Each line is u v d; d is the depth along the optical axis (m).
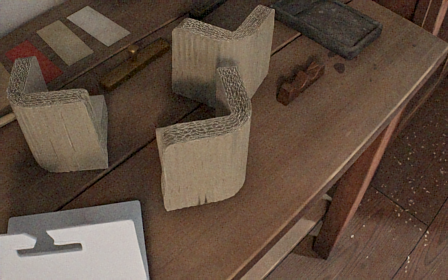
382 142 0.836
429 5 0.883
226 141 0.418
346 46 0.643
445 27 1.065
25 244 0.346
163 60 0.642
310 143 0.553
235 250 0.459
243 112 0.429
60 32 0.683
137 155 0.533
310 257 1.245
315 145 0.551
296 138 0.557
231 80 0.457
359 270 1.219
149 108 0.582
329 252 1.199
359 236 1.289
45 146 0.471
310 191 0.508
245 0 0.747
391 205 1.360
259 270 1.009
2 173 0.507
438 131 1.564
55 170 0.505
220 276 0.440
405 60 0.664
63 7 0.730
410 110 1.293
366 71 0.642
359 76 0.635
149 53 0.634
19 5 0.720
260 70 0.585
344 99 0.603
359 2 0.761
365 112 0.589
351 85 0.622
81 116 0.444
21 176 0.506
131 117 0.571
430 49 0.686
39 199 0.487
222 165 0.443
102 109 0.537
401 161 1.472
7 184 0.498
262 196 0.502
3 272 0.356
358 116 0.584
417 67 0.655
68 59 0.641
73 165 0.503
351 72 0.639
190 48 0.524
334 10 0.710
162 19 0.707
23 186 0.497
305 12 0.711
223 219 0.482
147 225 0.474
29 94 0.436
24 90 0.441
